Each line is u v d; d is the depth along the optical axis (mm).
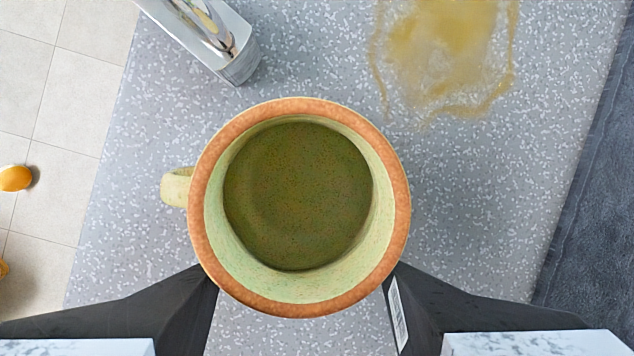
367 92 181
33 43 1009
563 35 186
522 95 187
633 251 194
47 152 1035
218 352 186
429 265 191
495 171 189
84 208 1055
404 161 185
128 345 66
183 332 85
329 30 177
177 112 175
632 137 189
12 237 1046
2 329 72
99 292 179
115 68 1030
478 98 185
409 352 93
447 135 186
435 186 187
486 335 71
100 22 1017
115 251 178
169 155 176
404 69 181
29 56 1011
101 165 174
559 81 188
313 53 177
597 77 189
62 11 1008
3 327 72
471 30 182
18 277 1057
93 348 65
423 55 181
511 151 189
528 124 188
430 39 180
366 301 190
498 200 190
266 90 177
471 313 81
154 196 177
